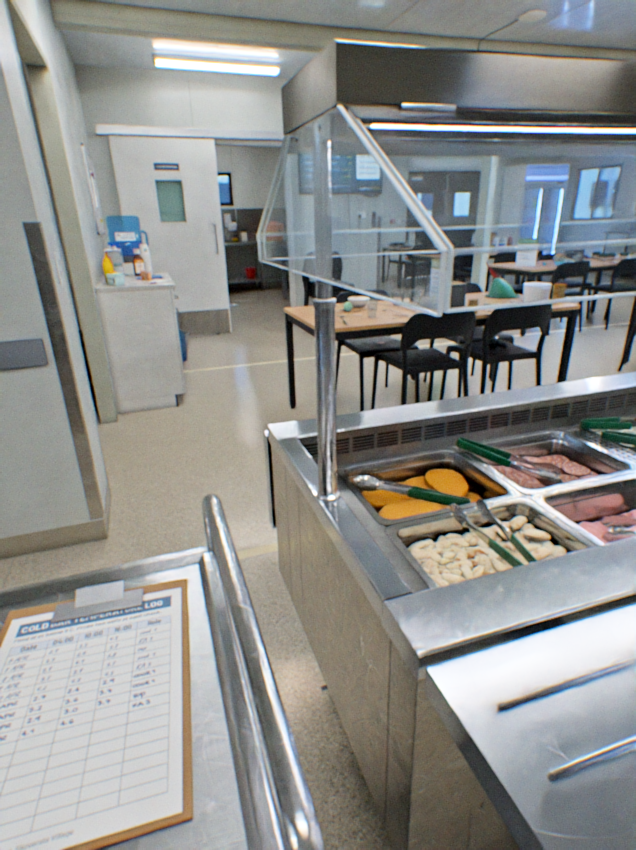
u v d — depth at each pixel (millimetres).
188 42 4439
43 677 583
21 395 1963
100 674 584
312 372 4661
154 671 585
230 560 577
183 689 564
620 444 1271
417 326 2960
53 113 2894
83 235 3263
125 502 2567
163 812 449
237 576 552
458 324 3019
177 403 3864
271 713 399
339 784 1279
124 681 574
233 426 3479
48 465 2086
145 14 3730
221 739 513
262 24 3976
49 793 467
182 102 5395
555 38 4601
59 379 1984
